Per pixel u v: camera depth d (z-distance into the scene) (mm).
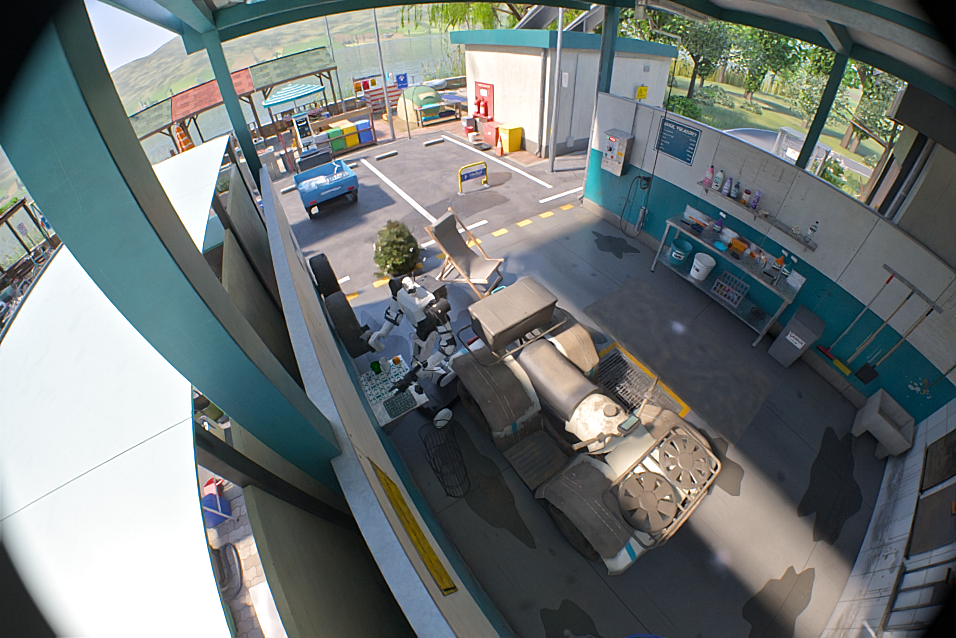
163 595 264
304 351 1061
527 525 2397
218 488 2464
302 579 574
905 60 1100
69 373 500
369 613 755
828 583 1646
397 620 897
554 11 6594
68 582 217
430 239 5081
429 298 2218
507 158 7371
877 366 2418
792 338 3042
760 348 3469
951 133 1087
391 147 8355
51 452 357
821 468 2376
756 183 3028
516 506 2507
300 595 522
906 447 1926
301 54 8940
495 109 7852
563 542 2289
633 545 1691
